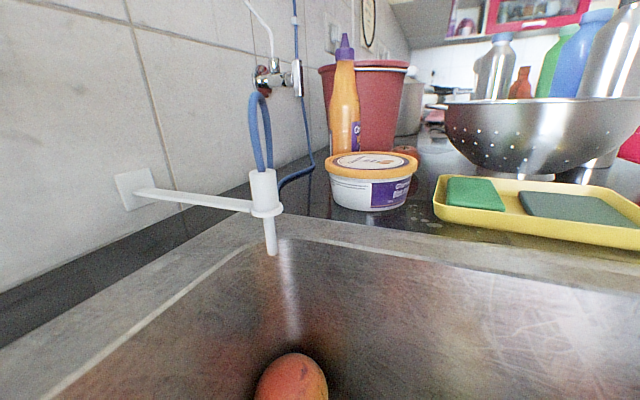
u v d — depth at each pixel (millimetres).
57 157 208
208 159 351
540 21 1965
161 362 166
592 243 216
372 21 1055
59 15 200
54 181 208
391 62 453
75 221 223
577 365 185
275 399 229
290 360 258
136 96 258
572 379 190
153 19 265
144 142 270
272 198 197
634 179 372
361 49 975
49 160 204
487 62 616
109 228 248
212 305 204
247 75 405
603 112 279
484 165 396
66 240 219
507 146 332
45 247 207
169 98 290
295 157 582
